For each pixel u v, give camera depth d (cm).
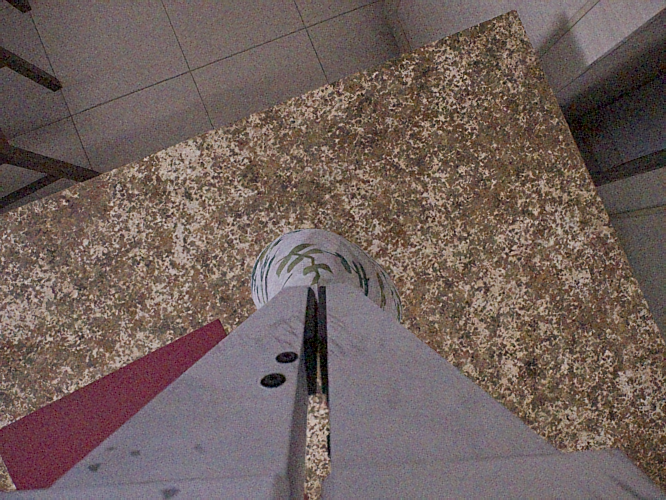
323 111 54.6
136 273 52.6
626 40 53.2
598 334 54.8
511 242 54.8
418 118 55.1
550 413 54.0
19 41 128.6
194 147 53.6
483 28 56.0
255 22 132.1
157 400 5.4
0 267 51.9
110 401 51.5
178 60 130.5
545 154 55.6
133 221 52.9
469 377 53.8
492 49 55.9
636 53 63.0
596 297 55.0
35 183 107.8
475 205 54.9
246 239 53.4
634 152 120.7
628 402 54.5
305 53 132.3
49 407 51.2
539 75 56.1
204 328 52.4
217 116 130.2
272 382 5.7
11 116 127.5
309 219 53.8
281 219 53.7
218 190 53.5
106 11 130.2
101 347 52.0
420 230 54.4
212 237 53.2
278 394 5.4
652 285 74.8
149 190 53.1
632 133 118.8
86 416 51.3
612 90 93.1
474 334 54.1
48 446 51.0
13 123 127.4
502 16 56.2
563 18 59.3
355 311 8.5
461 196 54.8
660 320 76.3
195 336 52.3
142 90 129.6
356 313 8.3
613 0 50.8
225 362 6.4
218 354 6.8
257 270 32.6
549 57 65.0
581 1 55.3
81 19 129.8
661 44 64.0
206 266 53.0
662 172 63.7
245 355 6.7
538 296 54.7
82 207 52.7
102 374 51.9
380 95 55.0
